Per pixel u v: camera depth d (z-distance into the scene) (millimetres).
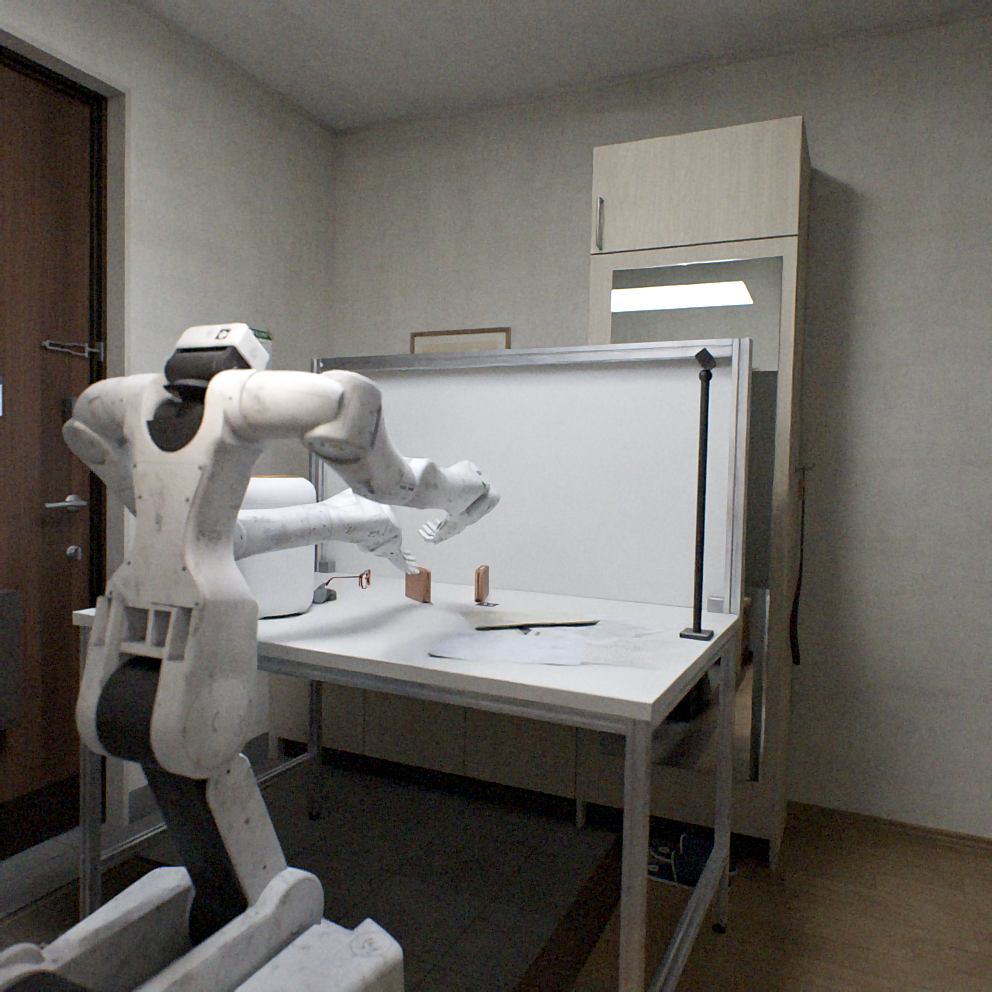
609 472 2076
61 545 2331
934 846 2412
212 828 1164
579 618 1803
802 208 2243
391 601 1982
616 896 2090
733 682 1911
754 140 2198
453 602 1988
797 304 2210
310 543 1509
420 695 1373
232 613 1118
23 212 2188
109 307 2383
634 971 1214
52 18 2123
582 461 2108
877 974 1795
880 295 2436
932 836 2414
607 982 1746
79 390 2365
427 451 2322
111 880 2105
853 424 2479
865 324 2456
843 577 2503
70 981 1028
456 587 2229
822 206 2498
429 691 1373
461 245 3037
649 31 2461
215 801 1148
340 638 1557
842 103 2466
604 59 2636
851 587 2494
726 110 2612
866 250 2449
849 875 2233
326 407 1057
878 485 2454
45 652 2297
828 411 2508
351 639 1551
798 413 2406
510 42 2543
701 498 1625
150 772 1162
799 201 2162
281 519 1460
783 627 2222
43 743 2303
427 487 1330
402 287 3153
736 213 2224
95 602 2418
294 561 1739
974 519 2348
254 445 1150
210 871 1223
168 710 1044
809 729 2559
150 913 1212
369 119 3140
